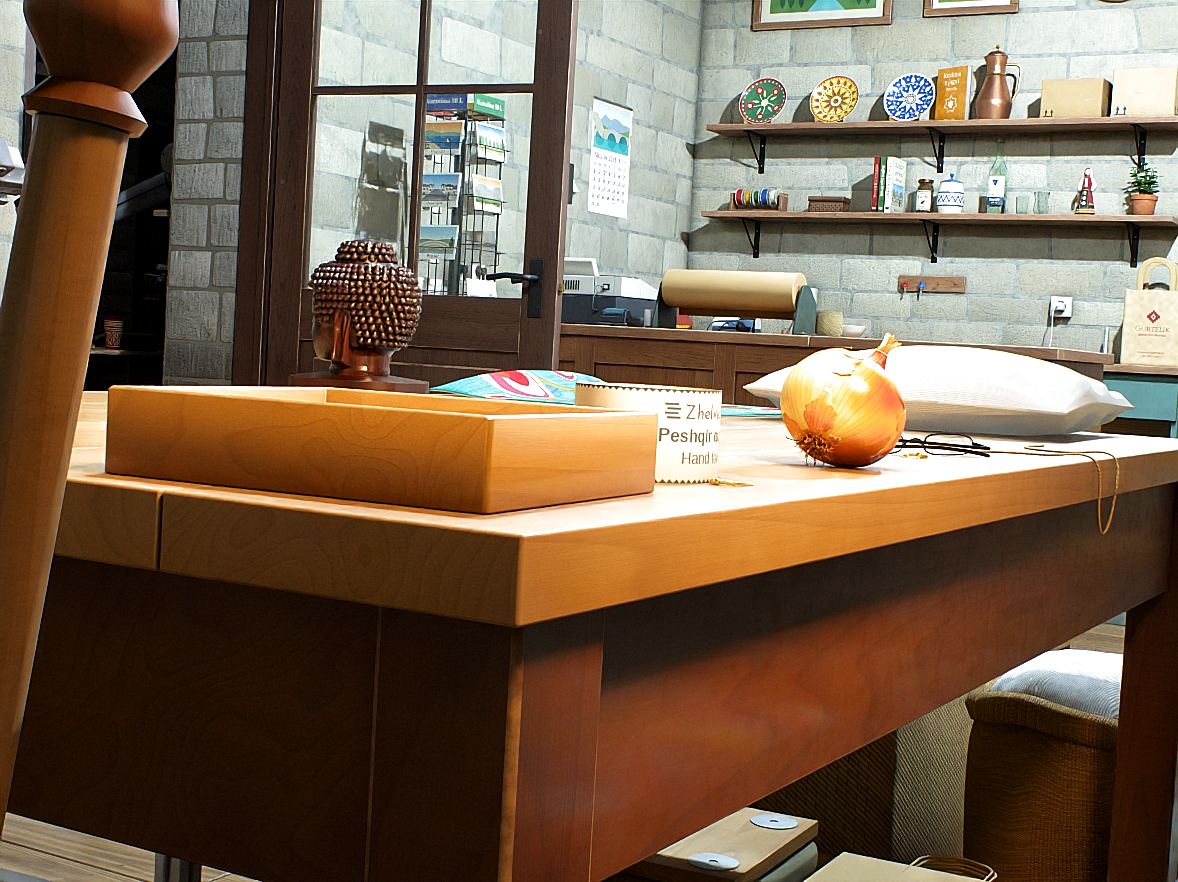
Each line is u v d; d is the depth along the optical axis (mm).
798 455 1203
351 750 703
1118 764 1970
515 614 604
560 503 720
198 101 4785
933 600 1156
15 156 1755
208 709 743
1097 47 5964
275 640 723
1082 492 1360
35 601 502
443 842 652
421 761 657
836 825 2303
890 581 1074
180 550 685
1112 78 5939
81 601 781
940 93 6184
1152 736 1950
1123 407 1963
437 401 861
